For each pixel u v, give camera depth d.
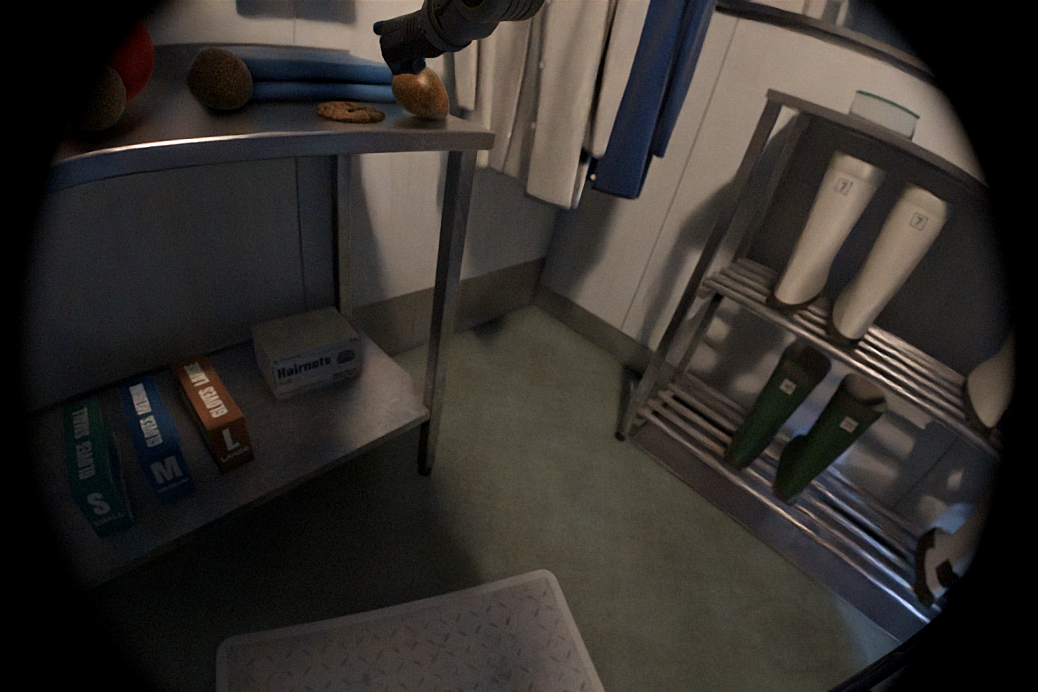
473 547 1.031
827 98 1.046
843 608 1.055
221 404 0.758
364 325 1.361
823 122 1.056
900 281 0.830
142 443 0.654
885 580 1.139
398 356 1.539
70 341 0.772
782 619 1.011
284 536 0.950
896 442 1.178
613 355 1.810
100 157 0.340
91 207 0.693
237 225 0.928
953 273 0.963
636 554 1.100
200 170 0.812
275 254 1.033
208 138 0.407
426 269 1.430
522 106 0.977
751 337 1.406
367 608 0.869
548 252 1.884
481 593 0.772
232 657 0.595
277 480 0.795
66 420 0.641
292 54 0.653
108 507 0.604
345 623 0.681
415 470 1.173
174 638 0.722
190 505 0.712
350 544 0.972
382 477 1.134
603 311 1.783
